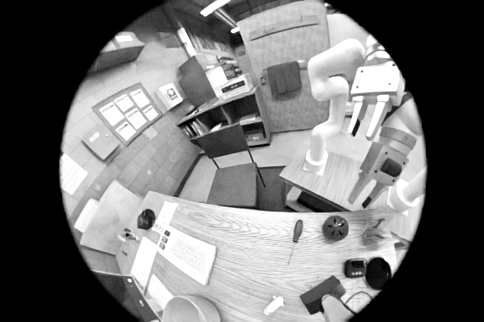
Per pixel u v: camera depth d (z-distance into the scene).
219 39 2.952
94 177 0.643
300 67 1.003
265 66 1.112
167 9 0.700
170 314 0.143
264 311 0.162
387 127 0.110
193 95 1.900
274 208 1.084
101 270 0.264
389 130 0.106
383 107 0.086
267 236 0.325
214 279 0.270
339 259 0.193
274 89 1.276
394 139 0.099
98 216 0.458
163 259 0.363
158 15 0.814
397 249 0.200
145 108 1.198
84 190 0.529
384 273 0.100
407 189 0.193
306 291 0.175
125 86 0.861
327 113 1.353
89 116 0.543
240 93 1.206
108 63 0.521
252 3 1.537
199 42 2.032
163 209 0.597
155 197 0.728
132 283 0.218
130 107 0.989
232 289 0.236
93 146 0.602
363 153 1.002
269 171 1.430
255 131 1.791
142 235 0.505
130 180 1.055
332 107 0.372
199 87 1.749
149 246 0.433
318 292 0.141
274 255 0.276
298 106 1.433
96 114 0.613
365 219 0.219
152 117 1.325
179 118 1.833
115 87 0.743
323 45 0.701
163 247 0.381
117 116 0.849
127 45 0.542
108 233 0.500
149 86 1.192
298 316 0.135
